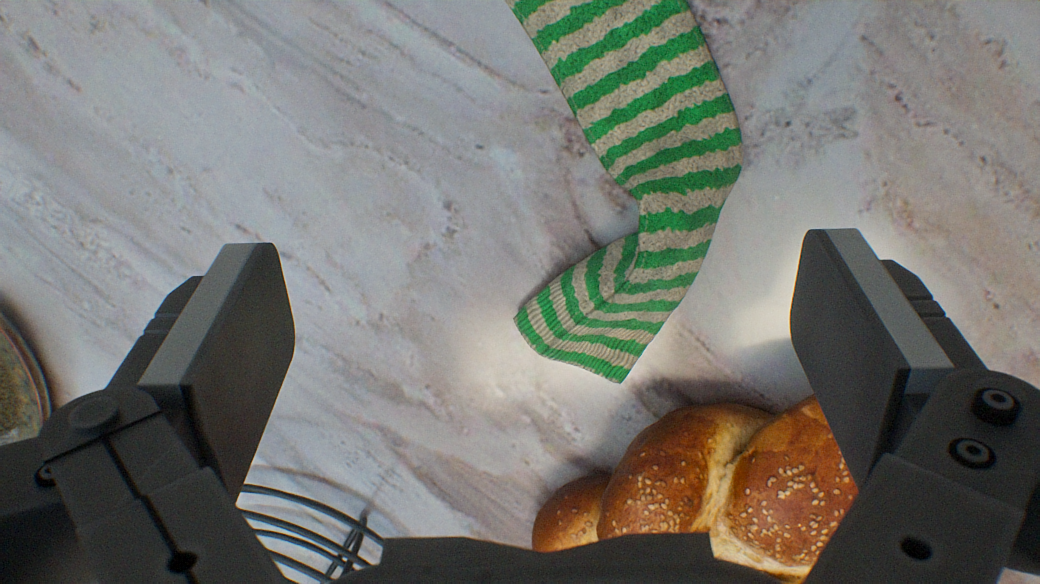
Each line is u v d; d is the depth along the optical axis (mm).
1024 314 393
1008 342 397
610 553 76
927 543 68
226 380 108
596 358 405
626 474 380
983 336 397
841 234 123
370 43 377
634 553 76
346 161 394
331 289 415
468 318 414
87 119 398
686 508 369
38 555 91
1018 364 400
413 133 388
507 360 419
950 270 389
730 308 402
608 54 364
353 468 445
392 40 376
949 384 92
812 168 379
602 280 364
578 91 369
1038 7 352
